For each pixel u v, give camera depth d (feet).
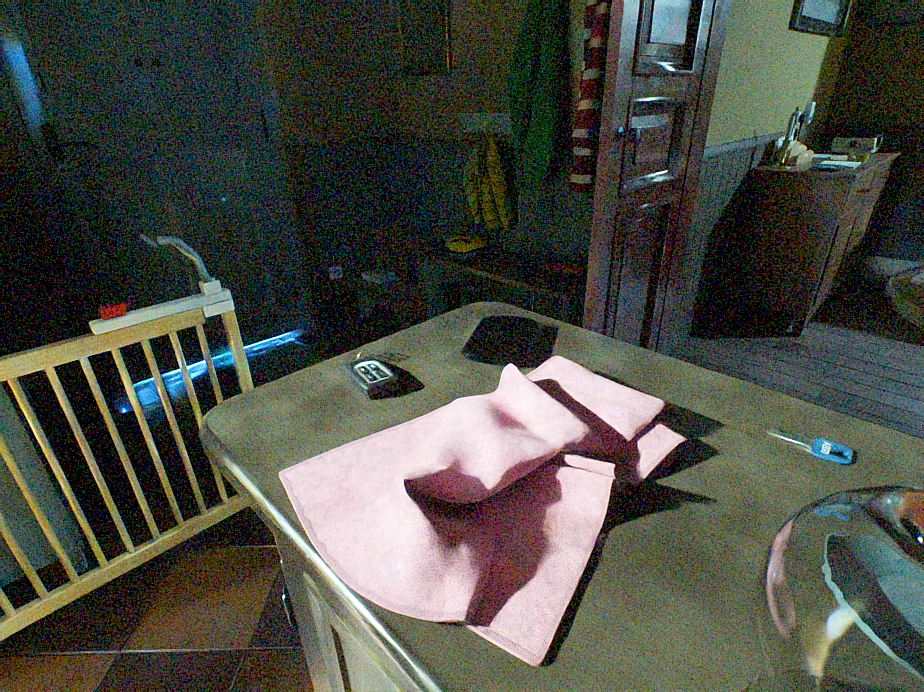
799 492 1.017
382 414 1.299
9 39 5.560
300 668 3.737
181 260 7.479
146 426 4.084
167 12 6.414
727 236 8.430
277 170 8.016
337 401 1.360
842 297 10.060
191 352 7.931
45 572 4.567
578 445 1.038
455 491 0.916
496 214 7.857
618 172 4.702
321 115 8.088
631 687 0.692
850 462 1.087
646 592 0.821
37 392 6.508
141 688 3.643
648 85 4.615
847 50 10.029
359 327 9.268
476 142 7.985
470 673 0.712
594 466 0.968
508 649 0.735
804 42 8.291
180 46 6.599
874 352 7.956
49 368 3.509
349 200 8.868
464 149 8.144
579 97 6.288
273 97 7.570
